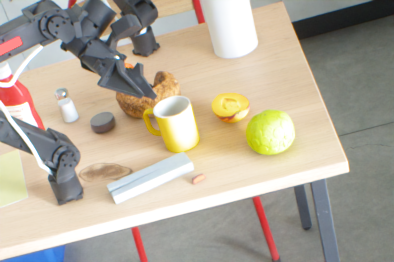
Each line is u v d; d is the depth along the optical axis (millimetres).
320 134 1774
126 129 1973
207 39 2197
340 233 2634
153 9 2139
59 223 1767
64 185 1778
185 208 1725
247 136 1753
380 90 3149
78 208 1790
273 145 1725
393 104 3065
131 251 2815
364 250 2554
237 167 1760
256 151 1752
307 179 1706
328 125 1791
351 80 3245
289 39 2095
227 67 2068
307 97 1888
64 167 1745
